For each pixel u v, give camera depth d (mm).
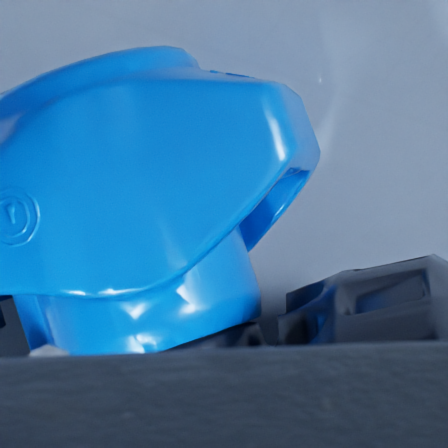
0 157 152
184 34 181
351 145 182
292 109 157
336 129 182
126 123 151
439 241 184
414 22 176
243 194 151
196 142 151
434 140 180
